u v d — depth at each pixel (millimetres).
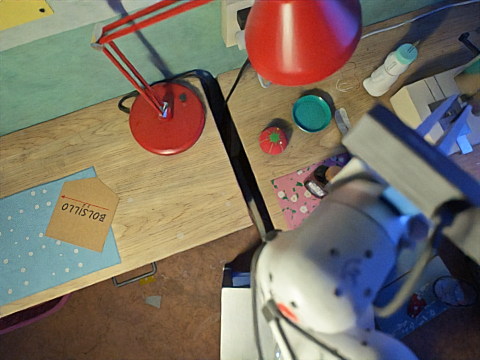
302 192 708
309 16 287
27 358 1319
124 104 692
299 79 335
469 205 184
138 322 1353
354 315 211
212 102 903
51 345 1330
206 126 684
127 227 640
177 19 542
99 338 1338
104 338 1339
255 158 723
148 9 363
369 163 214
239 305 753
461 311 1374
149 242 635
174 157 670
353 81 763
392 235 228
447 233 201
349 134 214
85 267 623
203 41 625
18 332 1338
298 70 324
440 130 661
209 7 541
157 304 1365
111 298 1371
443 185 188
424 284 964
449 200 190
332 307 205
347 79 764
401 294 184
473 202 182
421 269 172
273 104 749
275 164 721
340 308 206
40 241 632
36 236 634
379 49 781
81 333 1341
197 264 1404
